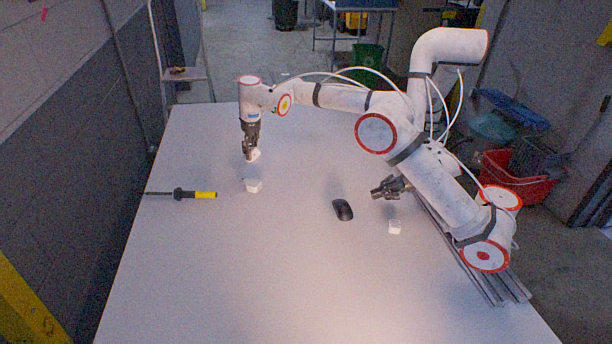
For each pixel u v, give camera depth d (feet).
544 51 8.077
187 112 6.151
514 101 8.501
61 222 3.546
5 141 2.832
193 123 5.816
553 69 7.891
